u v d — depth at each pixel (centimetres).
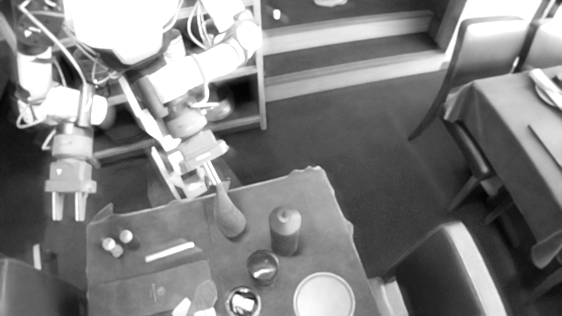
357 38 244.9
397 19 237.2
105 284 91.0
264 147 212.3
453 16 220.5
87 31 71.7
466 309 76.2
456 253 80.6
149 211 106.0
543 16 232.6
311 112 228.5
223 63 83.1
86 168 69.2
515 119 129.3
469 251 80.2
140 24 78.5
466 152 158.7
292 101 234.0
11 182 196.0
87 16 68.0
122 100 166.9
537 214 118.9
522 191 125.4
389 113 228.8
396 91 240.8
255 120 210.7
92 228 102.0
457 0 211.1
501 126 130.5
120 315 86.3
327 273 93.7
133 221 103.8
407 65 241.6
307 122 223.6
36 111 81.6
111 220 103.9
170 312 88.7
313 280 93.3
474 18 139.9
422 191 195.2
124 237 92.4
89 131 70.6
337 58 233.8
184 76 71.5
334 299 90.3
